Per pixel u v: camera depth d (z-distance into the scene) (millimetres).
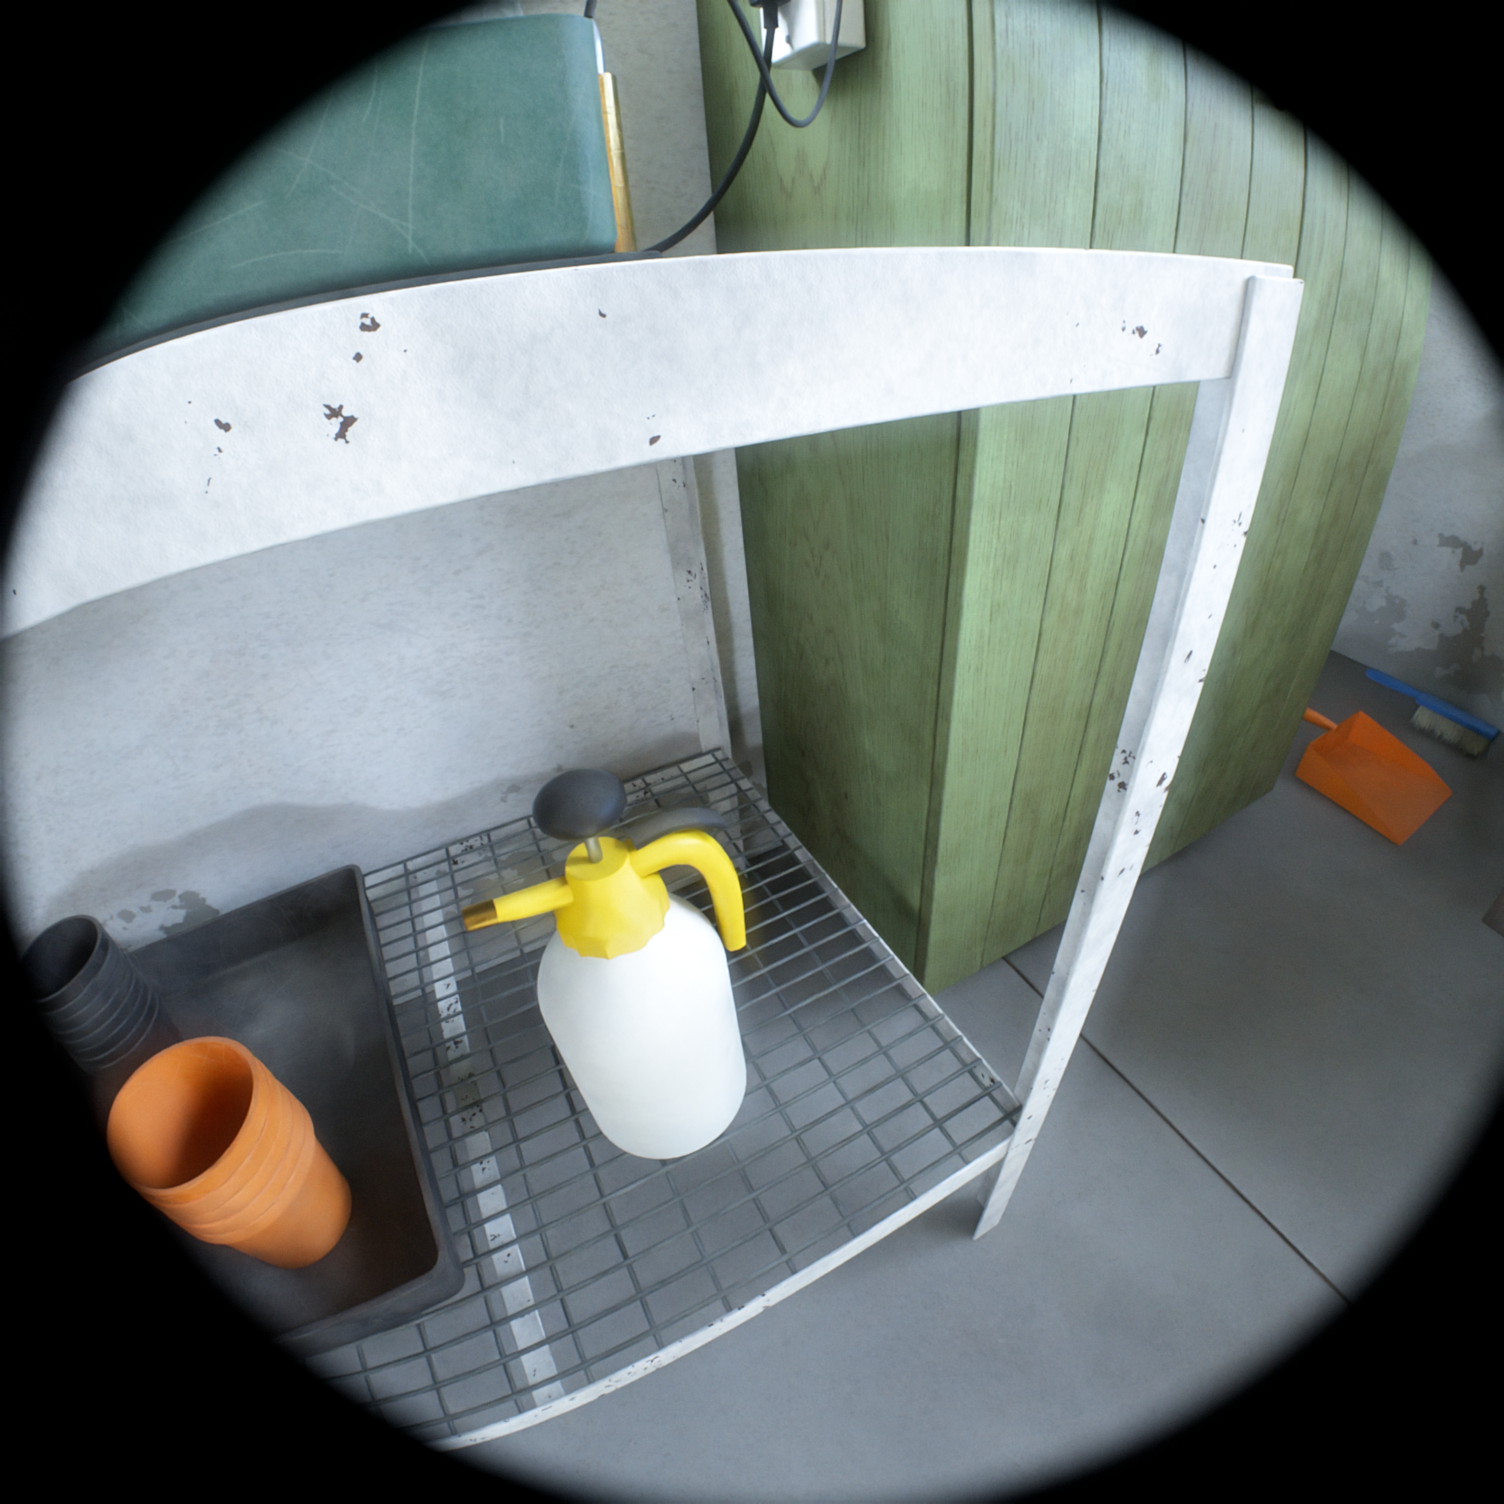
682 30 526
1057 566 540
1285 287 194
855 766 748
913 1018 859
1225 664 766
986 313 154
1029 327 161
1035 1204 668
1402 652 1400
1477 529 1182
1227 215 446
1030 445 465
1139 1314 571
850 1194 692
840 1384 549
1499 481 1108
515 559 704
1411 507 1289
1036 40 321
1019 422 451
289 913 679
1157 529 581
